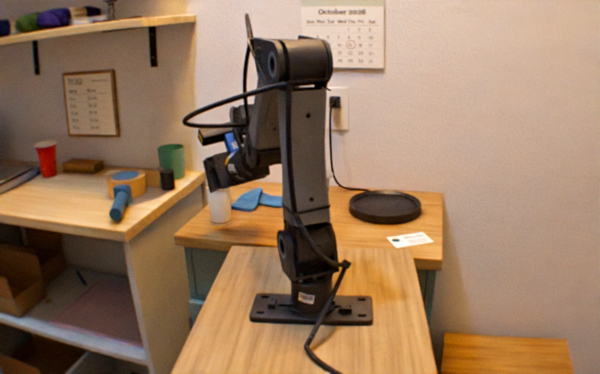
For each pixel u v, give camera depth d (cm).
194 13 140.5
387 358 68.1
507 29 122.3
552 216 134.6
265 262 96.5
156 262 130.1
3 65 162.5
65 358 182.2
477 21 123.6
